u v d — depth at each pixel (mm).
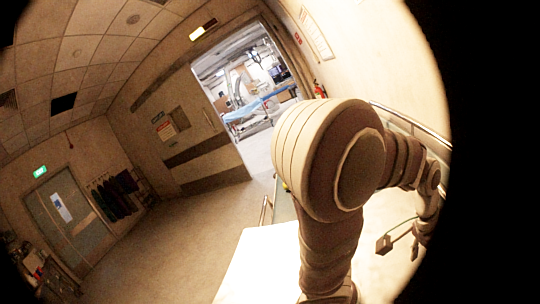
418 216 52
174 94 2538
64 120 2191
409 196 191
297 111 72
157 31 1952
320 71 1269
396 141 52
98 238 2434
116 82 2650
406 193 209
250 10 1563
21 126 1014
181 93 2485
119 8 1038
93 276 1634
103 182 2880
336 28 508
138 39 1861
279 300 257
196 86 2346
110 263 1986
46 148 1976
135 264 1792
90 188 2698
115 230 2810
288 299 246
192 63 2309
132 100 3048
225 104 8749
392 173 54
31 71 677
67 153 2446
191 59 2267
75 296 768
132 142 3567
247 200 2165
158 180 3734
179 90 2476
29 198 1327
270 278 347
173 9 1612
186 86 2404
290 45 1688
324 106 53
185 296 1033
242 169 2632
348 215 50
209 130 2570
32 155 1607
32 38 405
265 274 371
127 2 1025
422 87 121
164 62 2443
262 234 548
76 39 973
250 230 605
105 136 3475
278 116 5604
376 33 235
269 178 2365
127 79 2861
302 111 67
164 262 1660
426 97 115
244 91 8573
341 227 59
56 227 1681
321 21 614
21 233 796
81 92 1984
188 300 974
